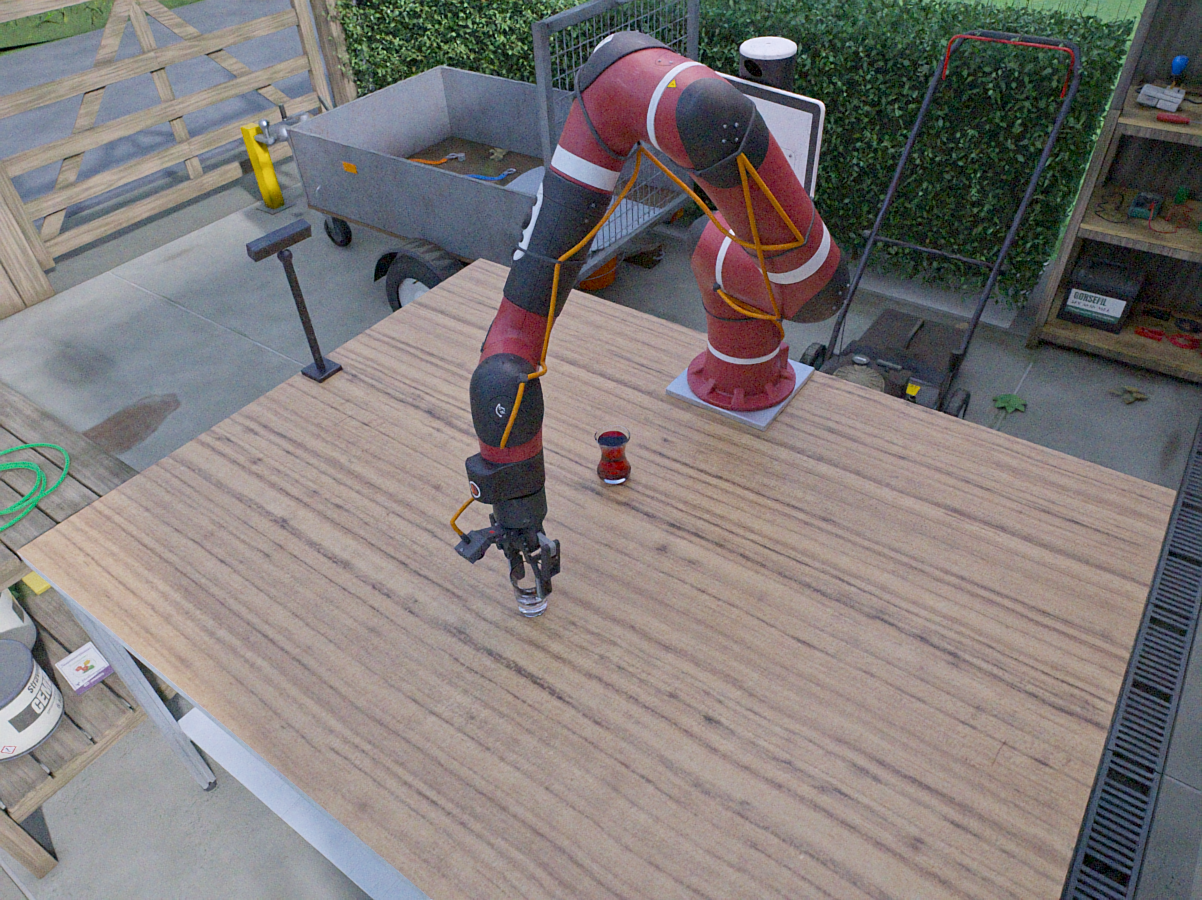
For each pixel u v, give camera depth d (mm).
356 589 1291
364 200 3094
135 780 1938
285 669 1186
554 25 2257
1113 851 1814
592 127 1021
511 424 1041
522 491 1099
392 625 1236
